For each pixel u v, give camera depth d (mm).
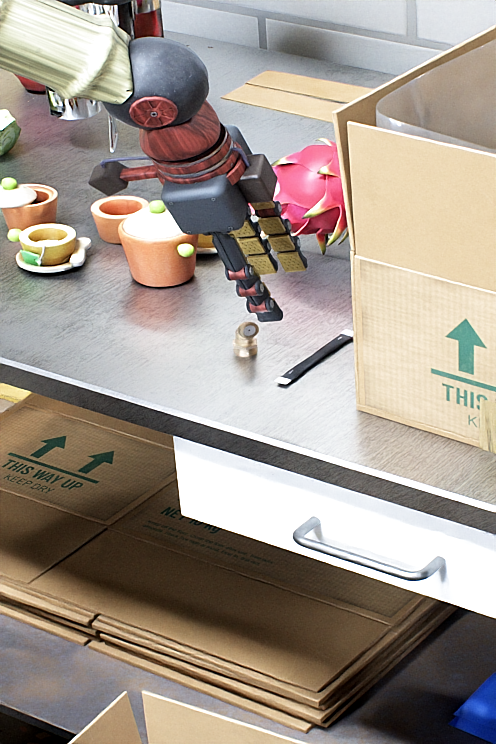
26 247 2062
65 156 2318
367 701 2290
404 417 1791
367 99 1673
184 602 2368
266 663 2265
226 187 1662
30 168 2294
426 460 1746
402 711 2273
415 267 1687
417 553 1779
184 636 2313
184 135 1613
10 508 2550
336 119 1649
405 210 1656
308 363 1884
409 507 1734
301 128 2356
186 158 1639
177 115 1594
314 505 1818
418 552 1778
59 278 2063
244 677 2266
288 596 2369
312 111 2394
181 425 1837
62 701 2313
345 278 2036
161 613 2352
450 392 1741
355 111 1665
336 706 2244
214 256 2089
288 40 2576
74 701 2312
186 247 1990
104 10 2164
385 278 1712
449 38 2441
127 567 2432
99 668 2361
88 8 2174
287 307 1990
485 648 2362
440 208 1633
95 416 2730
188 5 2636
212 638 2308
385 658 2308
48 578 2420
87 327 1973
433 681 2315
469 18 2409
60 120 2407
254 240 1813
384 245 1692
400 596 2359
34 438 2689
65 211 2195
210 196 1657
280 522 1856
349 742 2232
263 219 1789
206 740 1933
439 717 2261
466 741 2225
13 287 2050
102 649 2380
